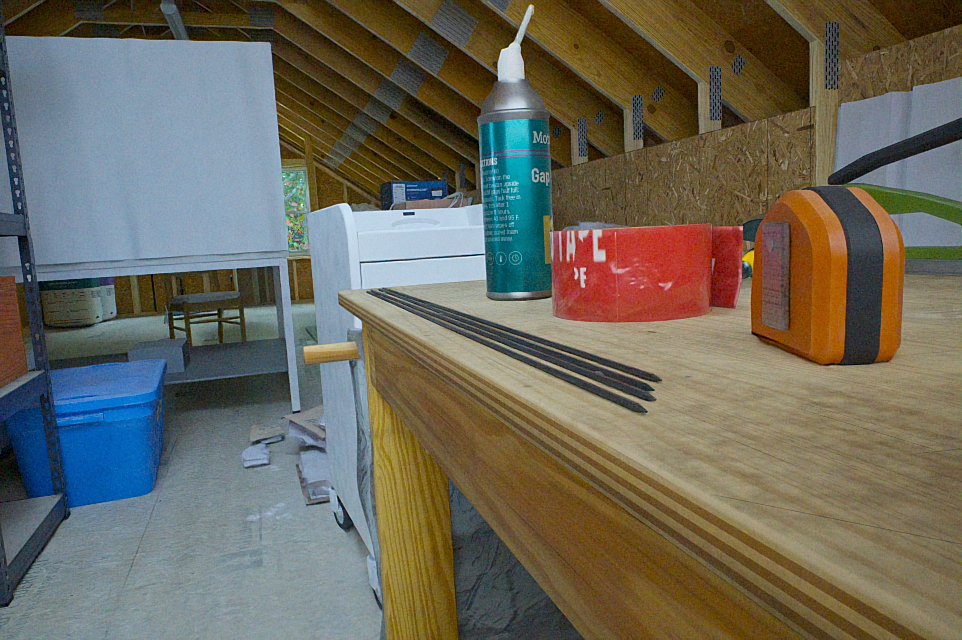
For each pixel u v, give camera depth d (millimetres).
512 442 339
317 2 4580
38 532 1950
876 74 2125
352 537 1974
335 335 1746
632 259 429
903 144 646
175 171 3109
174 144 3094
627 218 3448
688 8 2742
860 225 269
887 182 2054
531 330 423
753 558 140
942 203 620
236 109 3148
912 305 442
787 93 2936
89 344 6499
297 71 6302
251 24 5022
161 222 3101
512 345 361
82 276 3049
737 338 355
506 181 590
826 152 2283
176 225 3123
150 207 3081
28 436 2218
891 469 163
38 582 1794
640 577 228
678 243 430
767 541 136
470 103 4986
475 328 424
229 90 3132
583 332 404
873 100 2107
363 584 1701
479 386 312
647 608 226
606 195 3630
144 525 2136
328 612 1580
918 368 266
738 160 2626
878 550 125
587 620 272
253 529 2065
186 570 1822
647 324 422
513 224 593
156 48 3024
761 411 219
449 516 841
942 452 173
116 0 4759
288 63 6270
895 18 2284
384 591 843
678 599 207
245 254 3251
